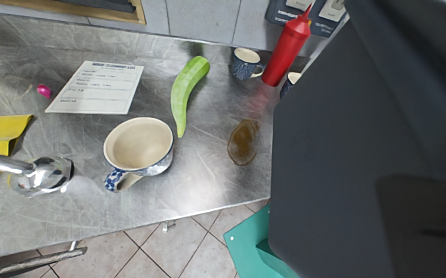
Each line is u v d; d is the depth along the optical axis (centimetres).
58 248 70.4
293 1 34.4
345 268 5.5
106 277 69.1
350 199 6.1
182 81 33.5
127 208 20.6
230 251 87.3
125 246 77.6
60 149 22.6
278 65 42.8
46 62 32.0
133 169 16.3
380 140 5.5
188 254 82.5
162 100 34.0
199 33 41.5
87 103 28.4
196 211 22.6
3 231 16.1
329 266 6.1
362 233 5.3
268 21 39.0
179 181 24.6
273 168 14.0
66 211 18.6
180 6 35.0
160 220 20.8
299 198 9.3
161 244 82.0
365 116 6.3
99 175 22.0
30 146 21.8
